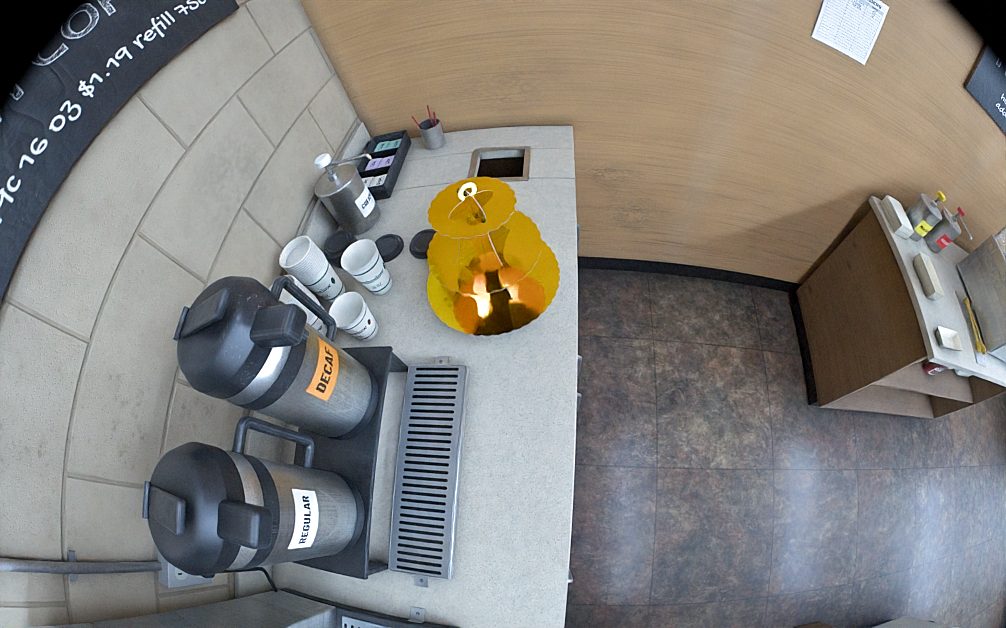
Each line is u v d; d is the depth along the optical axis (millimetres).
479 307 758
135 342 384
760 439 1522
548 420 748
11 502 136
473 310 758
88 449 299
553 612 668
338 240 845
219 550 298
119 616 309
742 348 1621
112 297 318
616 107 859
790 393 1546
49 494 214
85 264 245
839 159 749
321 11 457
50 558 196
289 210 728
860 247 977
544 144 928
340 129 830
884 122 486
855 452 1436
